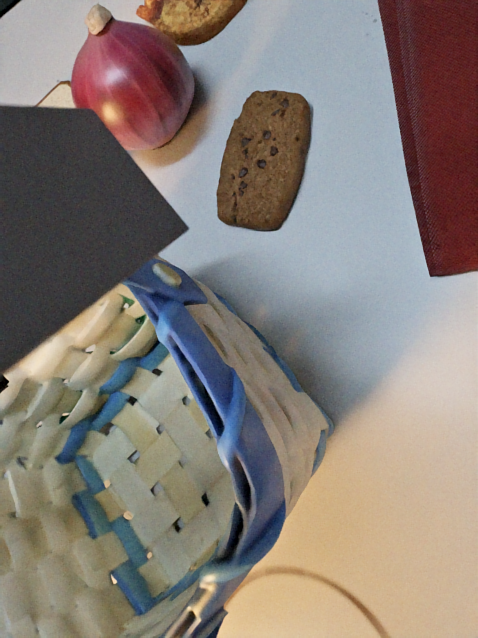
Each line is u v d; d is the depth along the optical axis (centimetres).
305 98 23.7
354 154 22.2
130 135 23.9
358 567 20.3
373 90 22.0
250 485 9.7
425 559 19.0
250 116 23.6
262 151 23.1
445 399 19.3
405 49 20.9
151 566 24.4
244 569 9.8
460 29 19.6
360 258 21.6
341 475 21.0
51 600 20.9
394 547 19.7
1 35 37.6
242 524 10.1
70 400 24.5
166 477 25.4
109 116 23.0
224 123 26.0
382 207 21.3
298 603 21.4
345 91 22.7
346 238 22.0
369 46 22.3
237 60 26.0
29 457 24.7
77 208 5.3
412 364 20.0
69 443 26.0
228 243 25.1
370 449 20.5
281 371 19.2
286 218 23.6
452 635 18.3
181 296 12.7
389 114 21.5
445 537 18.8
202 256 25.9
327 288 22.2
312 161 23.2
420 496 19.4
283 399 16.1
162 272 12.3
